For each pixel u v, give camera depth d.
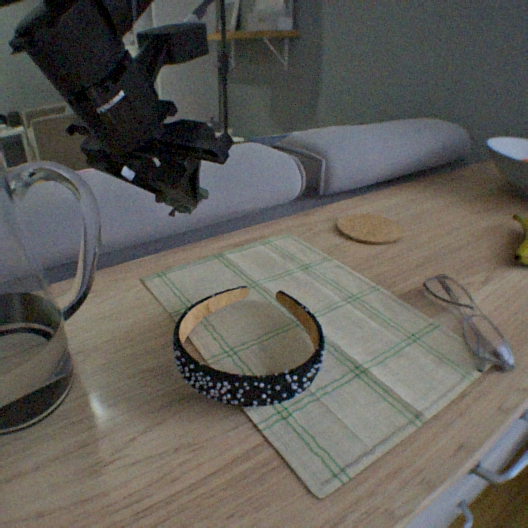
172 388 0.329
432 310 0.400
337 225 0.579
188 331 0.384
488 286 0.431
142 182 0.359
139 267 0.508
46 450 0.277
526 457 0.363
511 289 0.422
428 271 0.467
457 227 0.571
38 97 4.054
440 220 0.595
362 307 0.410
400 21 1.194
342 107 1.553
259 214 0.681
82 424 0.298
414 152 0.750
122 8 0.224
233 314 0.411
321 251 0.523
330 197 0.747
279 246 0.537
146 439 0.285
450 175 0.790
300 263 0.495
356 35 1.374
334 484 0.244
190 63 2.167
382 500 0.232
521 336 0.352
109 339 0.387
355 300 0.421
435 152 0.782
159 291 0.455
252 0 1.823
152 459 0.270
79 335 0.394
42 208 0.481
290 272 0.478
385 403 0.299
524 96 0.925
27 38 0.200
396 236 0.539
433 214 0.615
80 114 0.258
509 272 0.454
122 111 0.256
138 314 0.421
